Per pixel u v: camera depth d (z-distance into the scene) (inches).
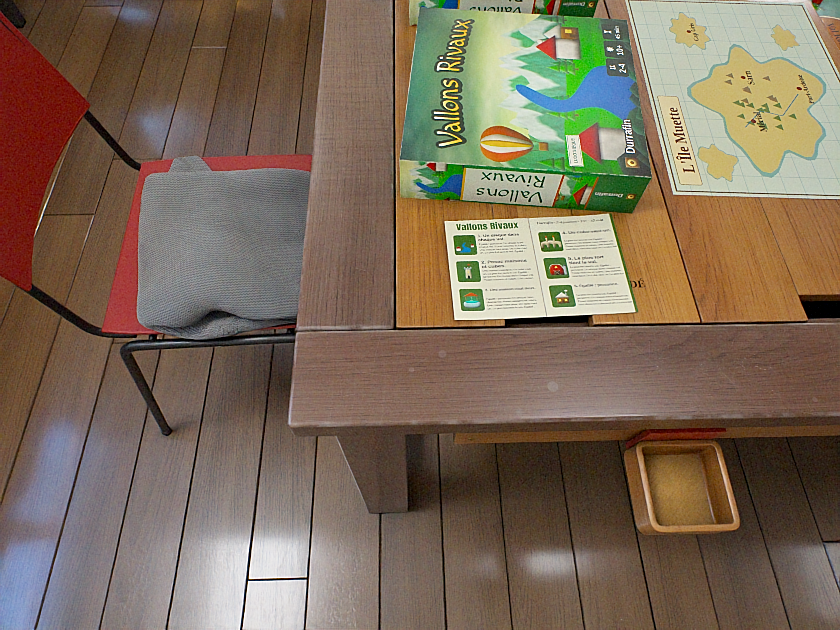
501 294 25.01
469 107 27.12
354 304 24.64
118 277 39.21
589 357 23.55
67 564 46.55
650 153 29.46
